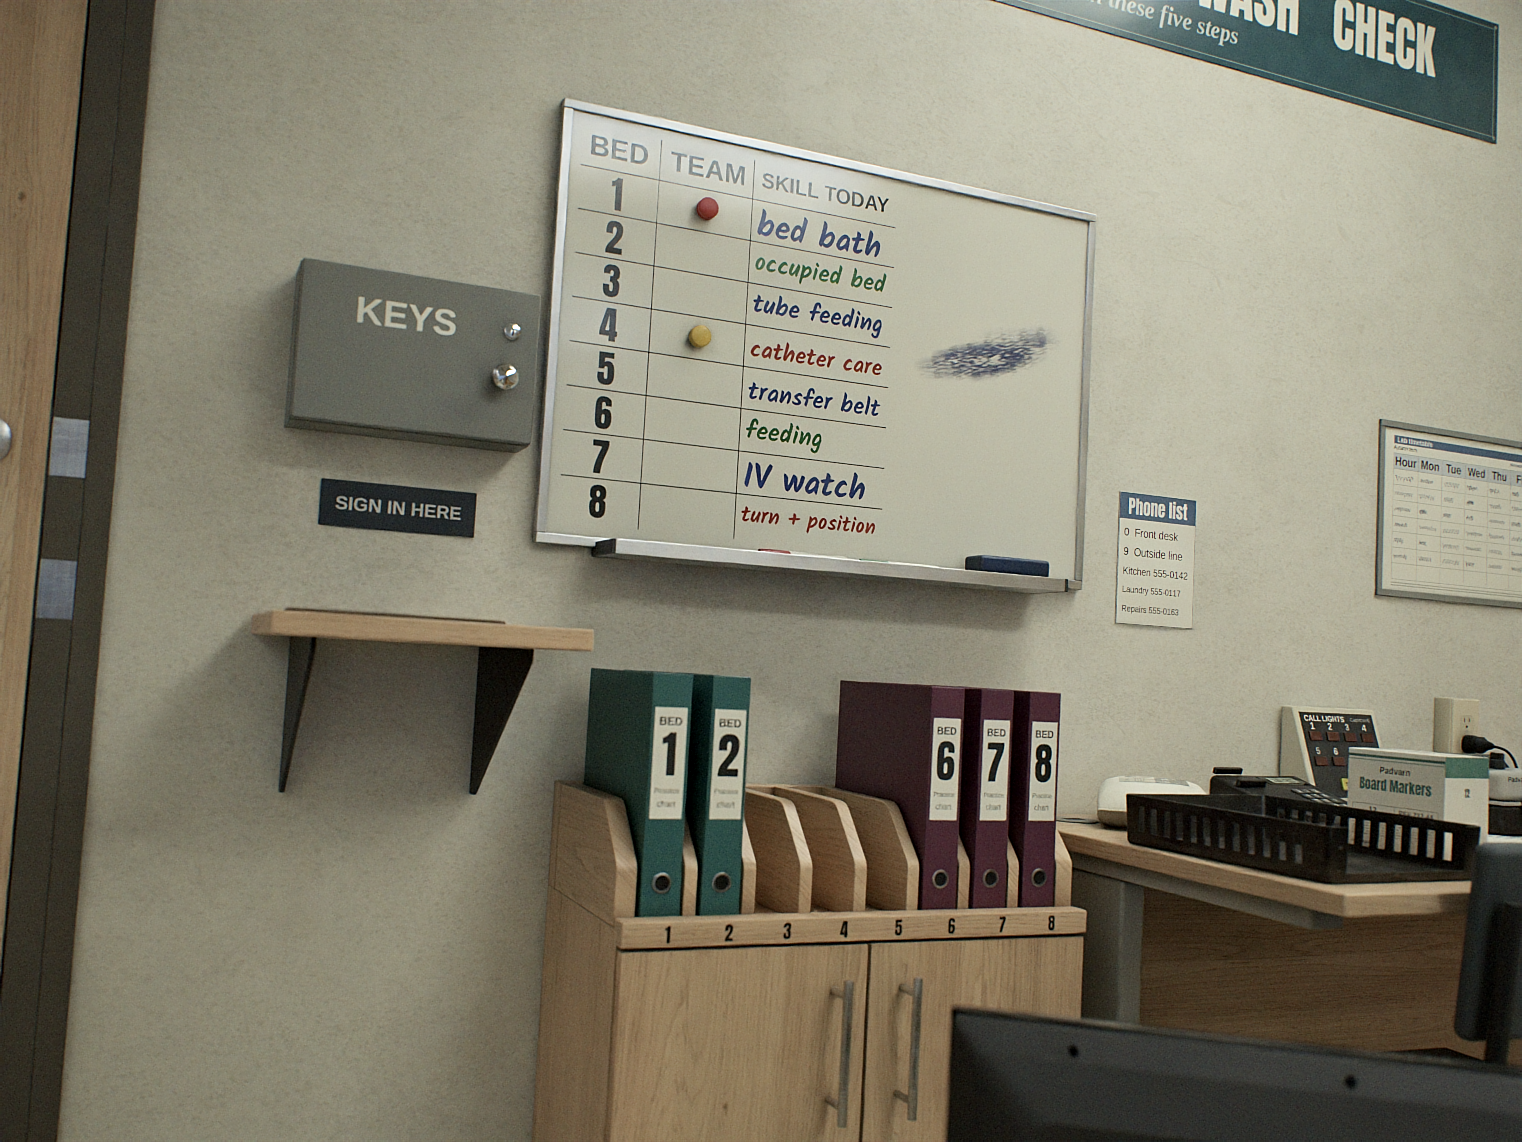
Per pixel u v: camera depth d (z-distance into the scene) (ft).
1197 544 7.614
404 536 5.879
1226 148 7.816
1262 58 7.943
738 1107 5.212
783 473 6.561
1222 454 7.712
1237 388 7.776
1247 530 7.762
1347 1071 3.319
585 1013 5.382
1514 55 8.819
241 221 5.666
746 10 6.634
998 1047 3.480
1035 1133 3.366
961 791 5.926
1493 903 4.813
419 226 5.959
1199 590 7.606
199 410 5.571
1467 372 8.527
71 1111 5.284
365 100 5.889
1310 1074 3.326
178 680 5.499
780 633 6.571
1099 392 7.387
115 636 5.413
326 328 5.500
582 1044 5.387
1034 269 7.194
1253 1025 6.932
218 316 5.615
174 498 5.520
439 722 5.906
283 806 5.638
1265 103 7.948
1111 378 7.423
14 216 5.302
